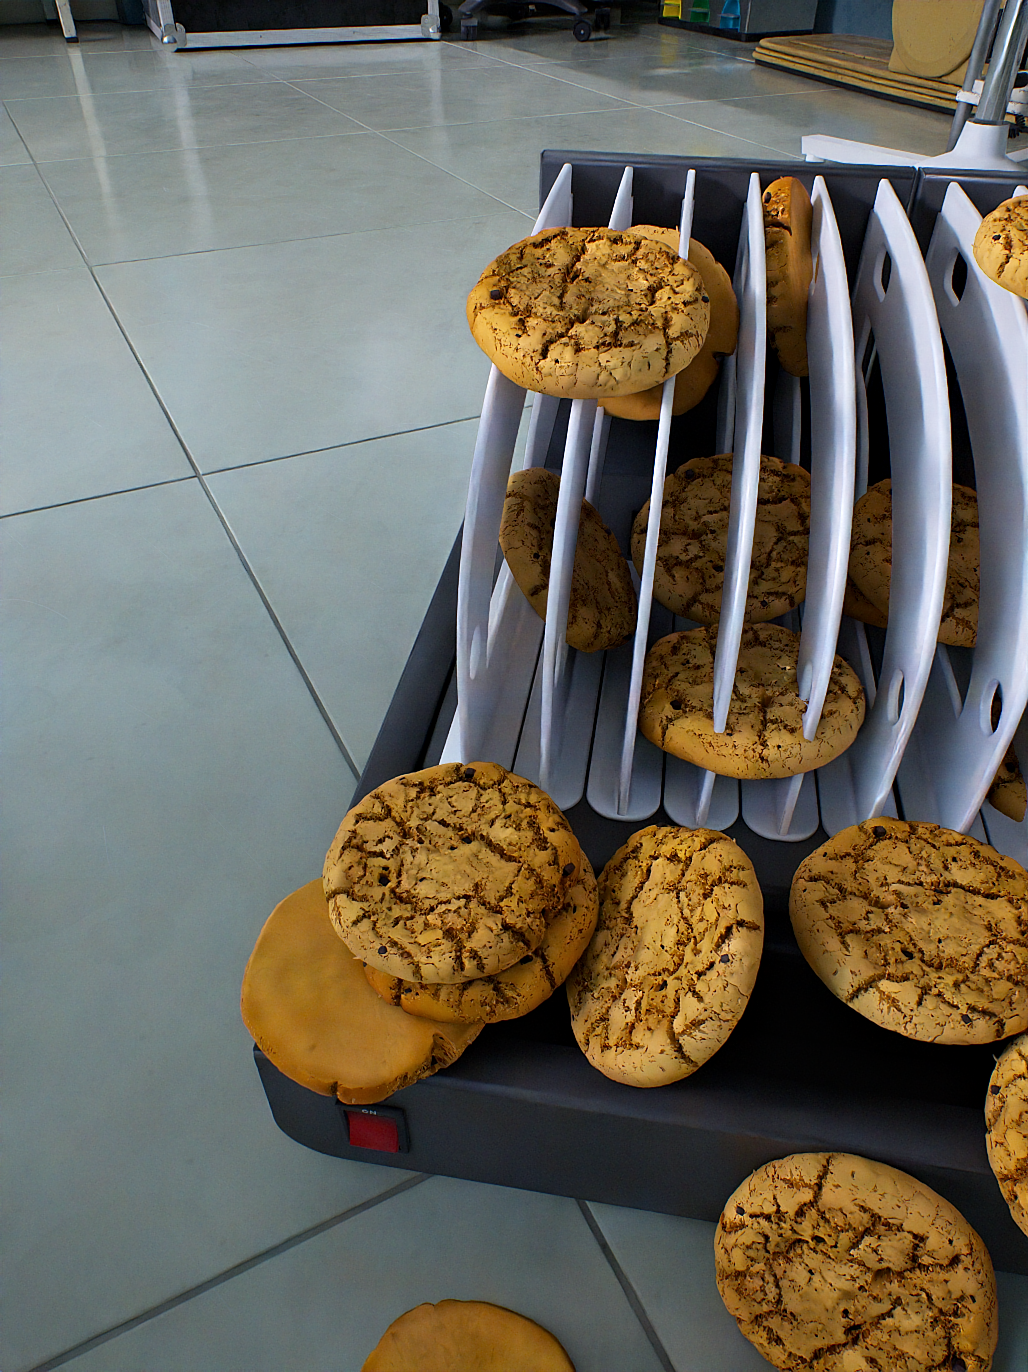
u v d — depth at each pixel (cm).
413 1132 34.8
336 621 64.6
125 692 58.9
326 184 151.9
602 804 38.2
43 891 47.5
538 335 32.7
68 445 83.5
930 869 33.5
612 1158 33.6
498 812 33.6
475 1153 35.1
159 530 73.1
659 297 33.9
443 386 93.7
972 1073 40.0
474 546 33.1
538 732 41.3
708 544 41.1
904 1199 29.1
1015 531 33.2
